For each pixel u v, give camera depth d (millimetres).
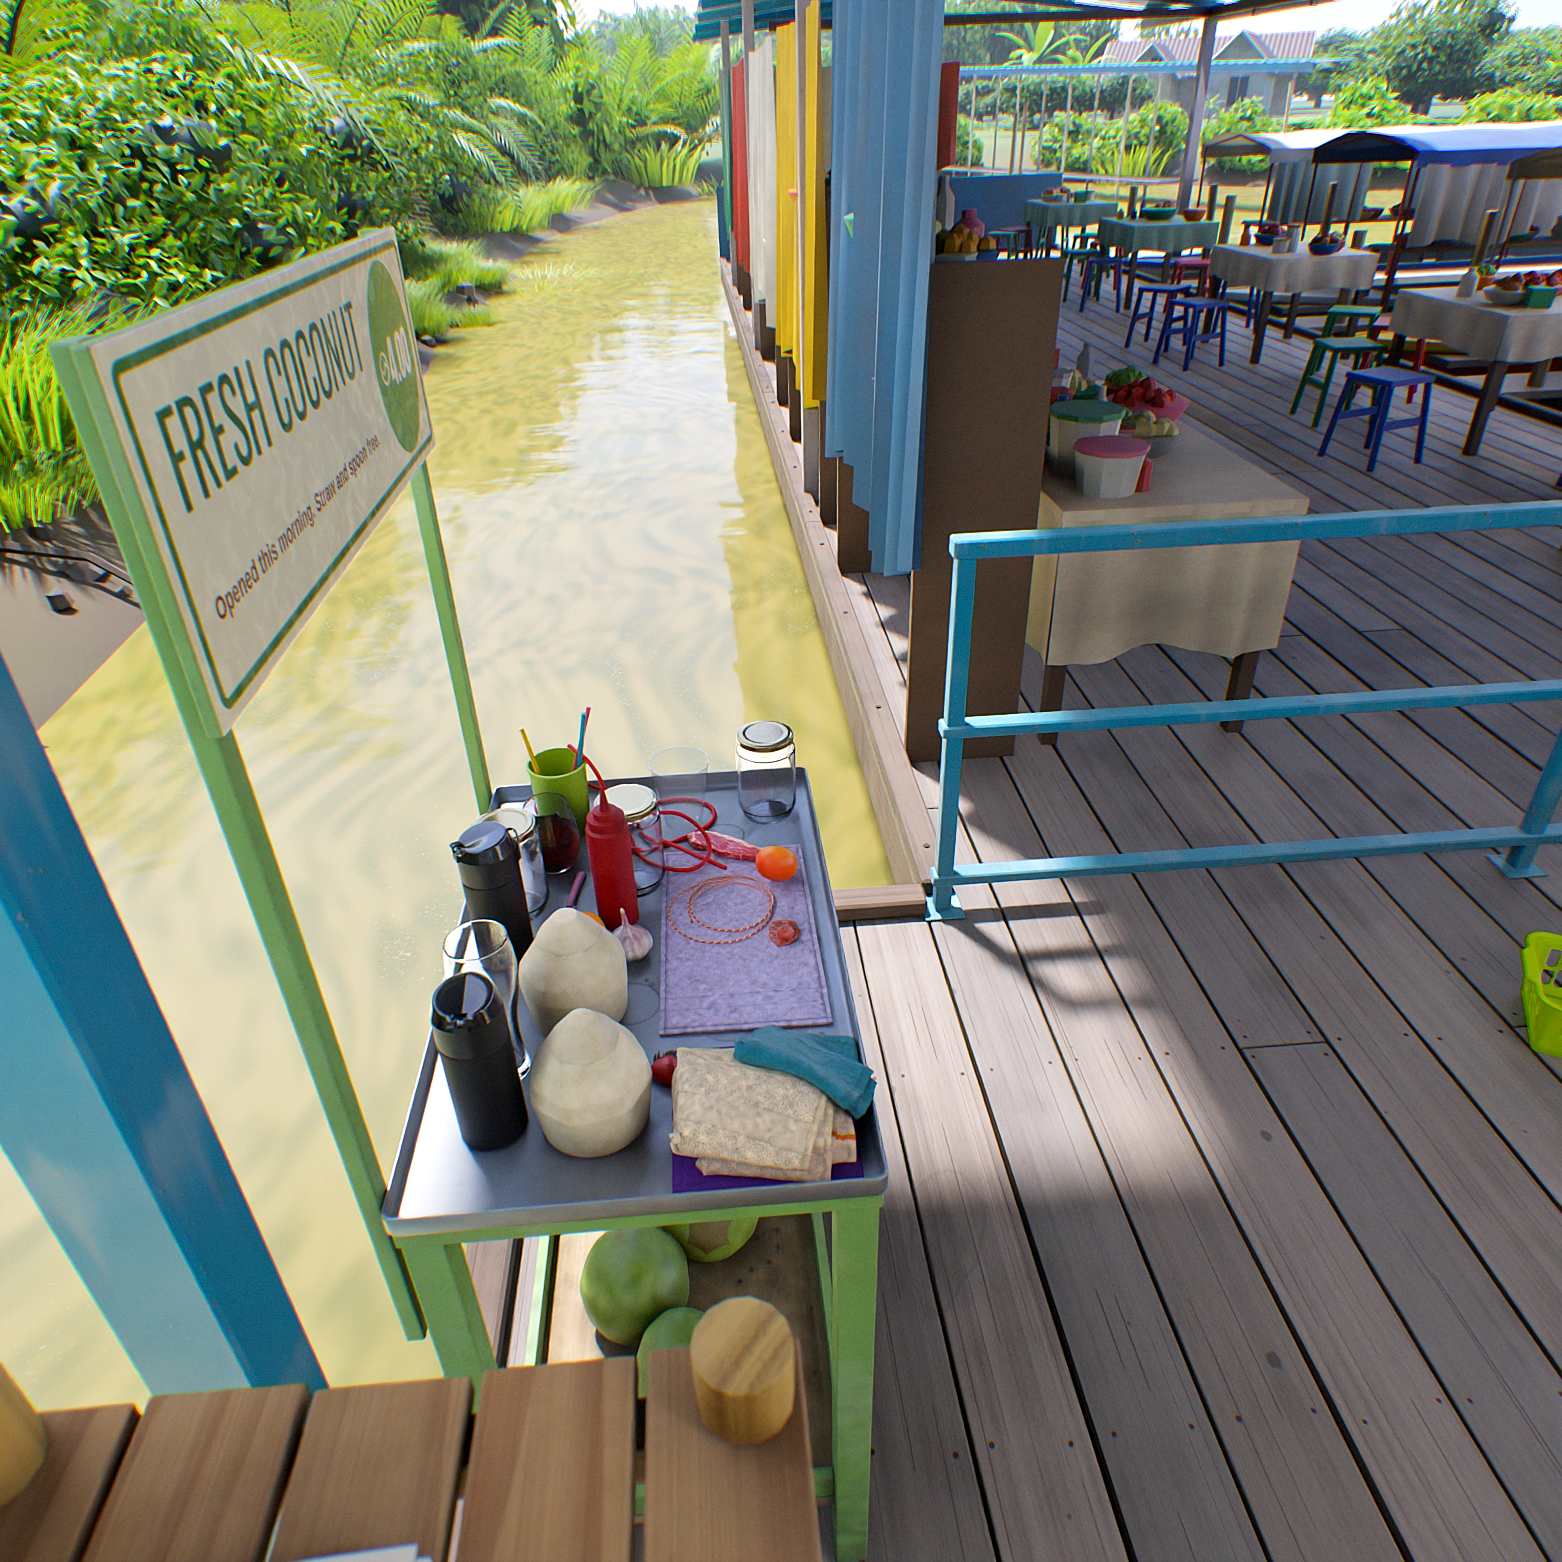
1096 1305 1819
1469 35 36326
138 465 666
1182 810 3078
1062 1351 1759
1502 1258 1871
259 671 824
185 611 713
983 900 2756
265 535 852
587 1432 467
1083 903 2734
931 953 2590
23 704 590
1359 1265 1868
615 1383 485
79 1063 631
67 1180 681
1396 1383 1696
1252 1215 1957
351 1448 465
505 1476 453
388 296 1251
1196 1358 1739
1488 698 2495
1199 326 9562
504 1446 463
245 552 813
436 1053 1261
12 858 572
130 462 658
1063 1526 1542
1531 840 2731
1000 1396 1699
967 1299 1839
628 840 1386
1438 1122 2121
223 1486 454
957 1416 1675
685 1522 436
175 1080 723
